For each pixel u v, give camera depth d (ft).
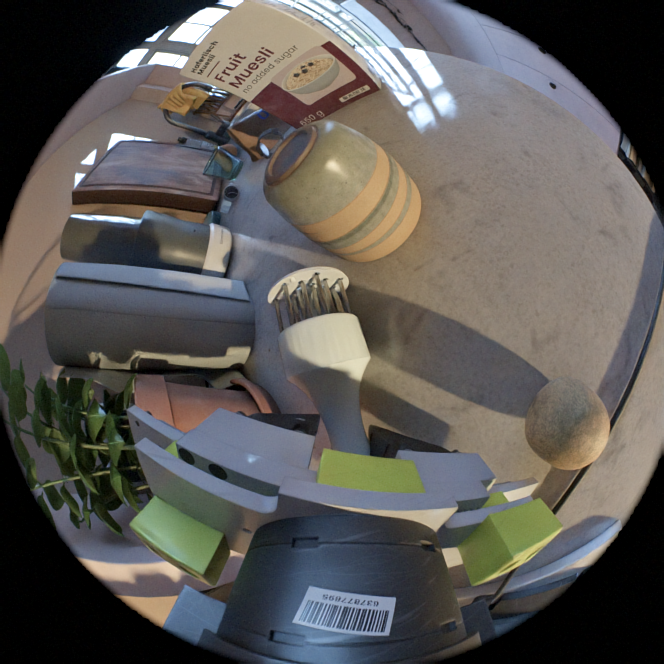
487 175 0.324
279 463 0.189
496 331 0.333
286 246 0.746
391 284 0.480
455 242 0.387
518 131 0.239
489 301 0.343
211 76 0.316
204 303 0.686
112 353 0.429
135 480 0.548
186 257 0.895
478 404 0.342
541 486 0.213
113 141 0.760
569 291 0.233
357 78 0.446
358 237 0.406
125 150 0.828
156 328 0.535
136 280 0.498
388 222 0.389
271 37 0.190
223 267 1.051
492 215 0.330
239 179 1.249
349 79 0.454
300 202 0.323
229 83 0.395
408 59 0.394
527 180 0.263
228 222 1.216
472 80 0.262
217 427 0.218
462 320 0.377
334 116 0.658
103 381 0.398
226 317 0.746
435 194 0.410
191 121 1.947
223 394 0.640
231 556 0.294
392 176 0.333
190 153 1.408
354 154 0.278
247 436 0.221
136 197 0.973
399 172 0.351
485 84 0.239
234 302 0.793
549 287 0.262
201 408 0.514
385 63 0.477
